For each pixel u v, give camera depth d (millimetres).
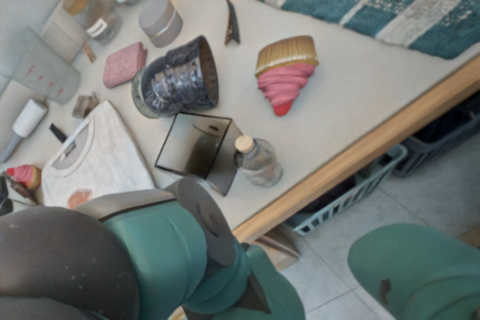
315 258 986
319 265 974
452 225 794
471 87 238
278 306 61
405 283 65
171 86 339
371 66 277
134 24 554
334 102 291
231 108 368
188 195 56
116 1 568
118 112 506
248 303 61
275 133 323
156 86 351
